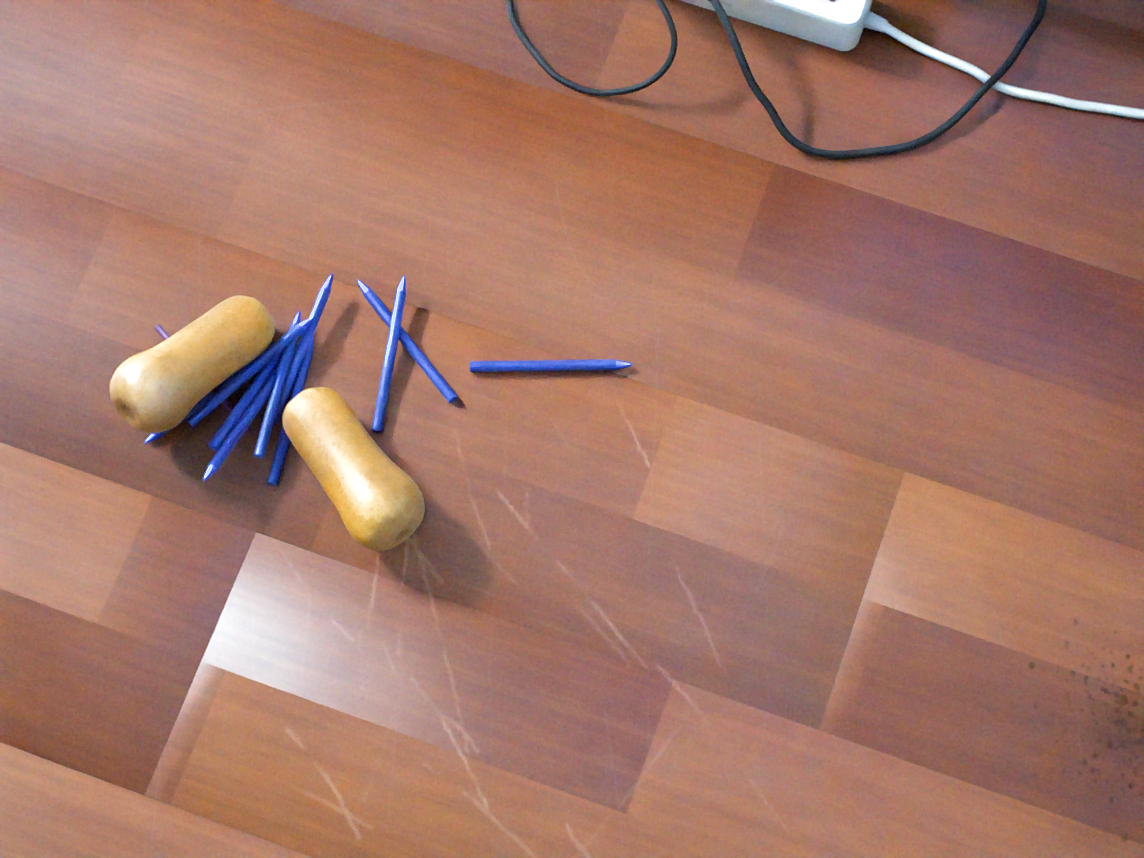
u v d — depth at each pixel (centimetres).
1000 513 167.9
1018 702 163.3
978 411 170.5
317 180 177.0
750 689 163.7
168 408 164.2
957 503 168.2
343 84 179.7
